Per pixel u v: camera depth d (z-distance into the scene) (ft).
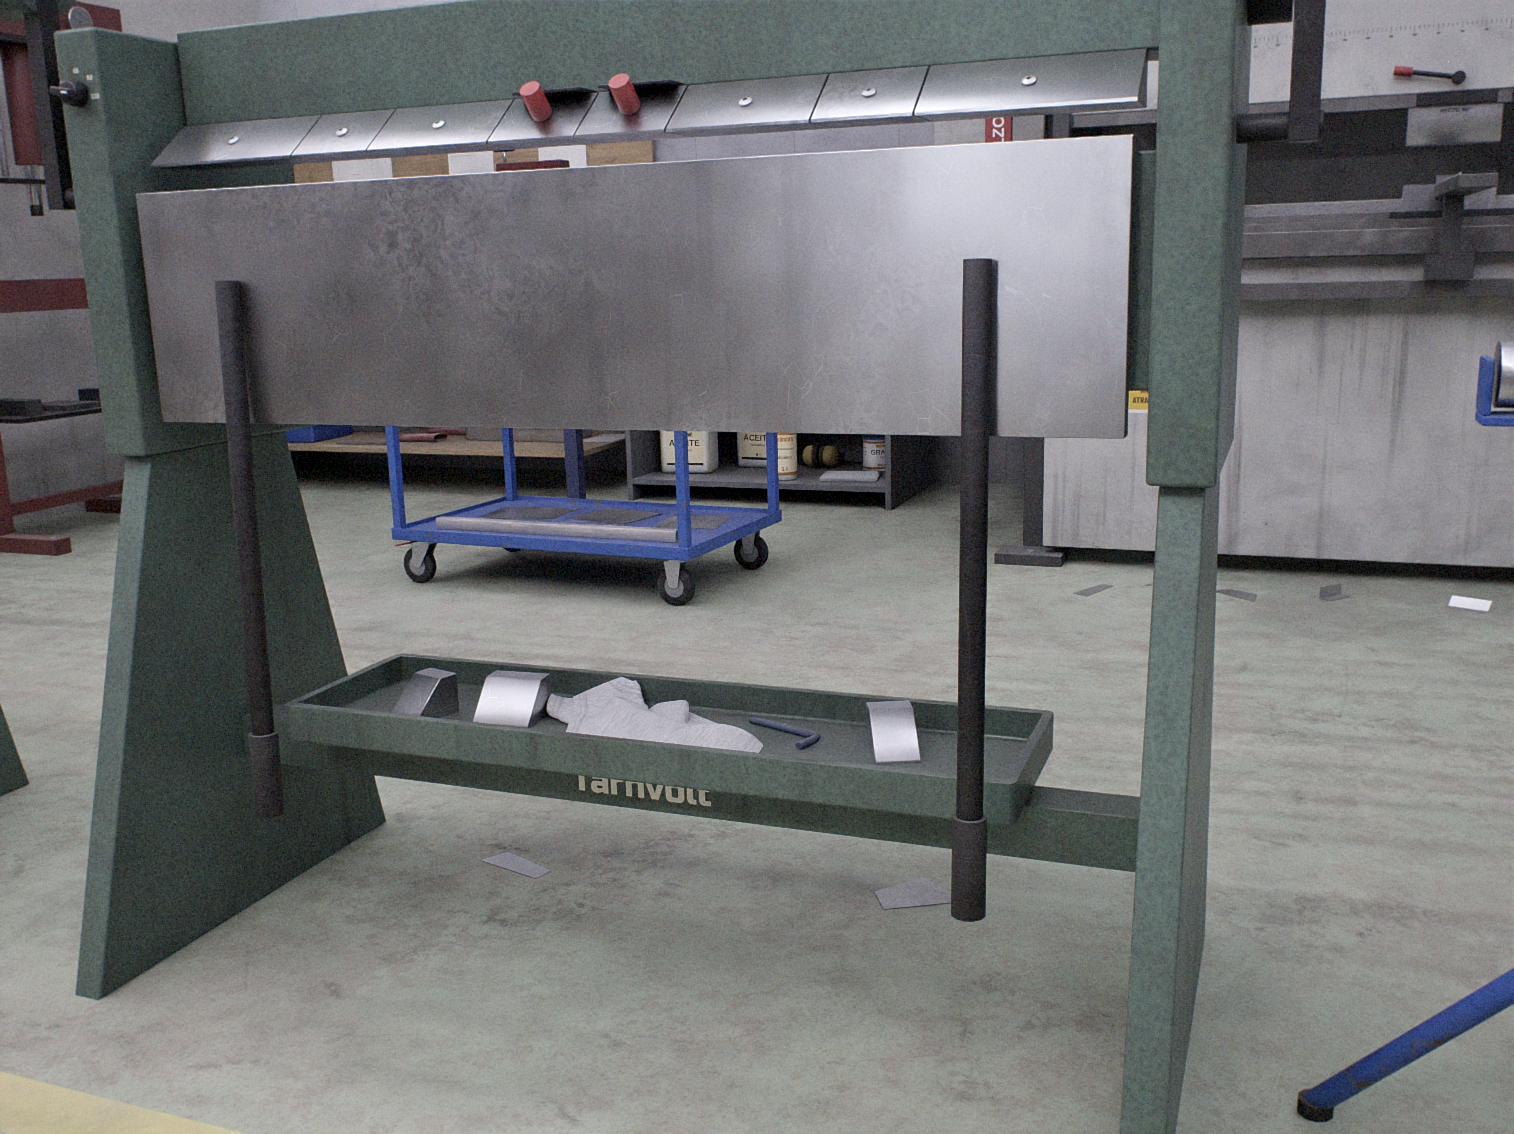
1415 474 11.091
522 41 4.827
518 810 7.070
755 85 4.471
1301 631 9.942
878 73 4.331
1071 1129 4.359
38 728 8.592
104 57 5.060
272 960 5.588
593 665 9.611
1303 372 11.235
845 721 5.494
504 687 5.659
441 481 18.275
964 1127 4.385
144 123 5.251
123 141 5.162
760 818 5.136
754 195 4.279
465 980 5.387
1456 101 10.467
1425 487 11.085
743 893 6.064
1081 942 5.544
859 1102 4.532
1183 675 3.977
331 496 17.301
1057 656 9.501
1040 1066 4.704
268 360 5.084
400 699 5.736
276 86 5.230
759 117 4.337
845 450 17.169
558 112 4.679
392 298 4.834
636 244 4.457
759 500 16.094
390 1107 4.578
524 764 5.192
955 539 13.543
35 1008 5.266
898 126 16.340
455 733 5.279
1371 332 10.990
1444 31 10.404
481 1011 5.158
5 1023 5.164
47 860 6.618
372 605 11.539
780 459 15.715
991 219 4.035
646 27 4.653
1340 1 10.612
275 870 6.214
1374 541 11.308
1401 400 11.015
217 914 5.885
